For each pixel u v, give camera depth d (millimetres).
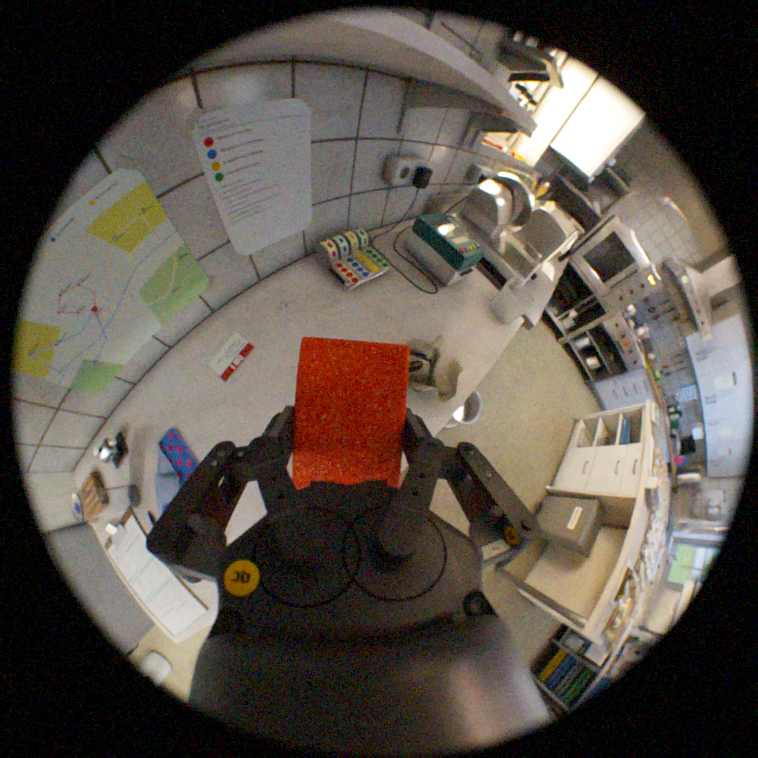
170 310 278
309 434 109
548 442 1583
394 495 67
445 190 580
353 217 470
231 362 369
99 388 194
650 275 737
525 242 591
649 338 1184
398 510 52
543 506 1343
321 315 444
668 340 1034
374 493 67
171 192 129
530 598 946
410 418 121
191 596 194
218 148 127
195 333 364
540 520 1250
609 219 842
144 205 109
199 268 274
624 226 725
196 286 297
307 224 393
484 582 1105
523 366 1743
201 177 147
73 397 134
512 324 583
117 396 250
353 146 265
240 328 394
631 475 756
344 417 112
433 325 502
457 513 1239
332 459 110
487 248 592
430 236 466
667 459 1136
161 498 240
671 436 1107
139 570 163
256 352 389
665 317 975
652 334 1211
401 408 116
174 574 200
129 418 267
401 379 117
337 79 114
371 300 484
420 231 478
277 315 422
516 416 1564
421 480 67
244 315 404
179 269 238
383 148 303
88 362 150
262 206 274
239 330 392
